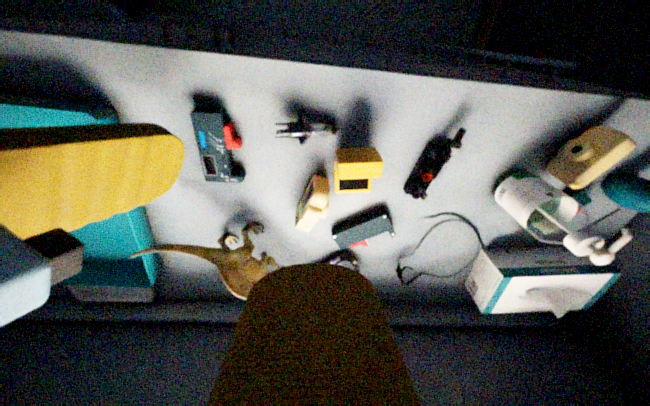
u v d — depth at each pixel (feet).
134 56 1.053
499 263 1.664
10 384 1.465
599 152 1.201
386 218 1.490
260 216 1.536
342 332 0.509
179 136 1.245
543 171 1.445
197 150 1.289
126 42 1.029
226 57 1.069
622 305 1.829
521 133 1.312
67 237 0.532
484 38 3.385
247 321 0.540
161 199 1.440
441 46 2.154
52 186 0.624
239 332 0.512
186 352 1.695
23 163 0.543
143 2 3.016
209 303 1.918
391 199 1.507
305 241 1.664
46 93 1.115
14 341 1.647
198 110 1.137
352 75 1.127
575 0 2.280
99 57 1.050
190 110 1.180
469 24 3.413
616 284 1.870
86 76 1.086
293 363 0.442
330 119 1.231
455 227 1.652
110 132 0.705
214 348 1.733
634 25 1.857
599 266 1.641
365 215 1.545
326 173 1.393
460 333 2.004
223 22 1.420
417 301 2.082
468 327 2.053
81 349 1.648
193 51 1.052
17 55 1.034
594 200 1.577
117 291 1.836
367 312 0.564
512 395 1.679
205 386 1.551
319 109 1.202
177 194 1.426
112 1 2.799
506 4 3.077
